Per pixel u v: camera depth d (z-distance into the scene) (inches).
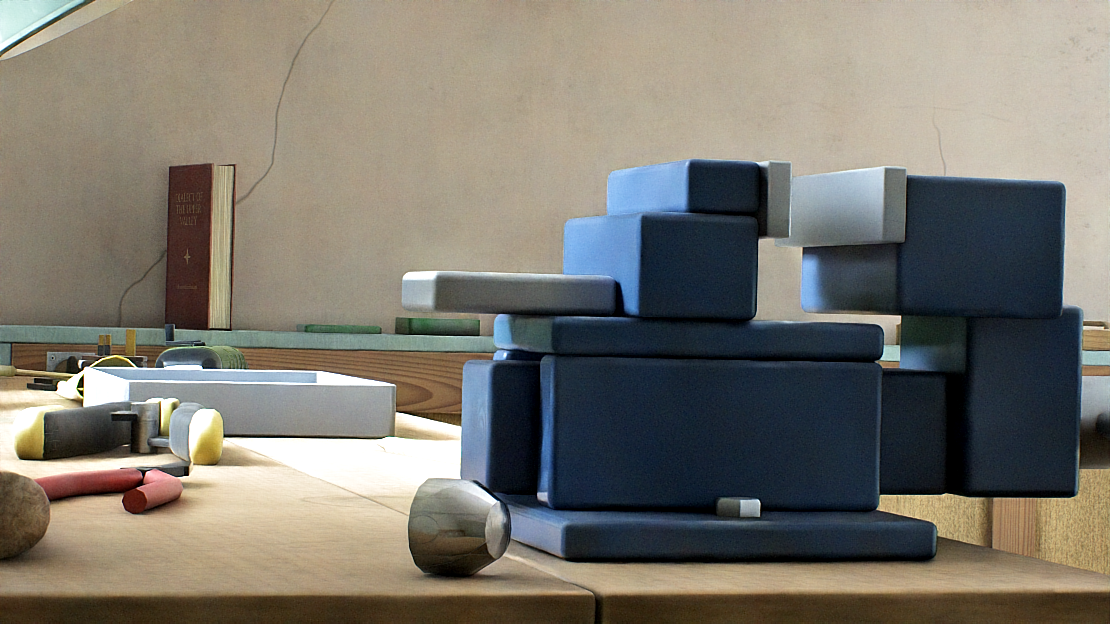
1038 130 158.23
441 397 141.00
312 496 38.86
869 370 32.31
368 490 40.41
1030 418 33.33
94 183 143.31
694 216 31.51
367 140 147.32
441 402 141.01
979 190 32.46
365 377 139.89
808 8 154.22
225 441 53.13
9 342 135.02
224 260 138.50
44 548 29.82
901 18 155.79
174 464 40.14
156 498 35.38
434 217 148.39
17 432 45.30
